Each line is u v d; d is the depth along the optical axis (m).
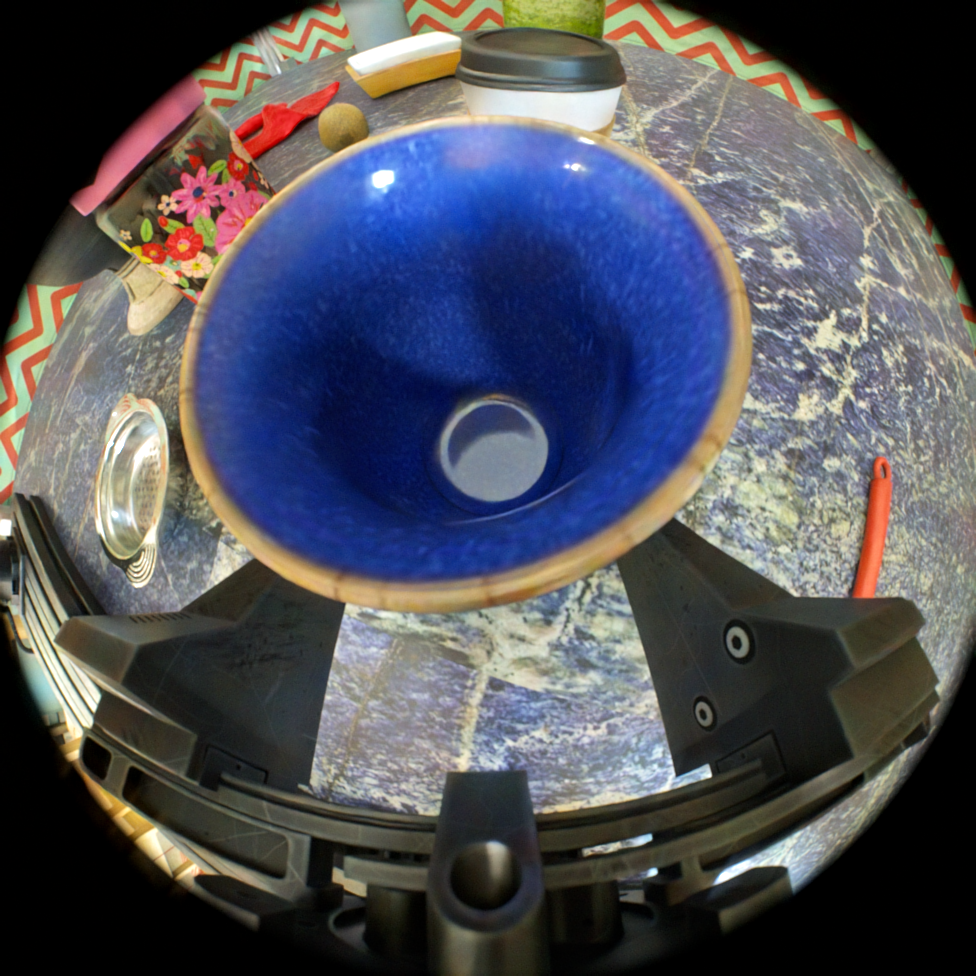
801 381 0.141
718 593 0.054
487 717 0.131
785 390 0.141
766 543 0.132
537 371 0.124
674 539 0.070
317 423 0.067
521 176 0.052
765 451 0.138
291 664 0.062
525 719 0.130
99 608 0.151
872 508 0.119
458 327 0.110
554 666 0.133
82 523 0.171
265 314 0.052
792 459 0.136
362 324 0.082
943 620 0.103
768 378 0.143
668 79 0.203
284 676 0.059
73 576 0.153
